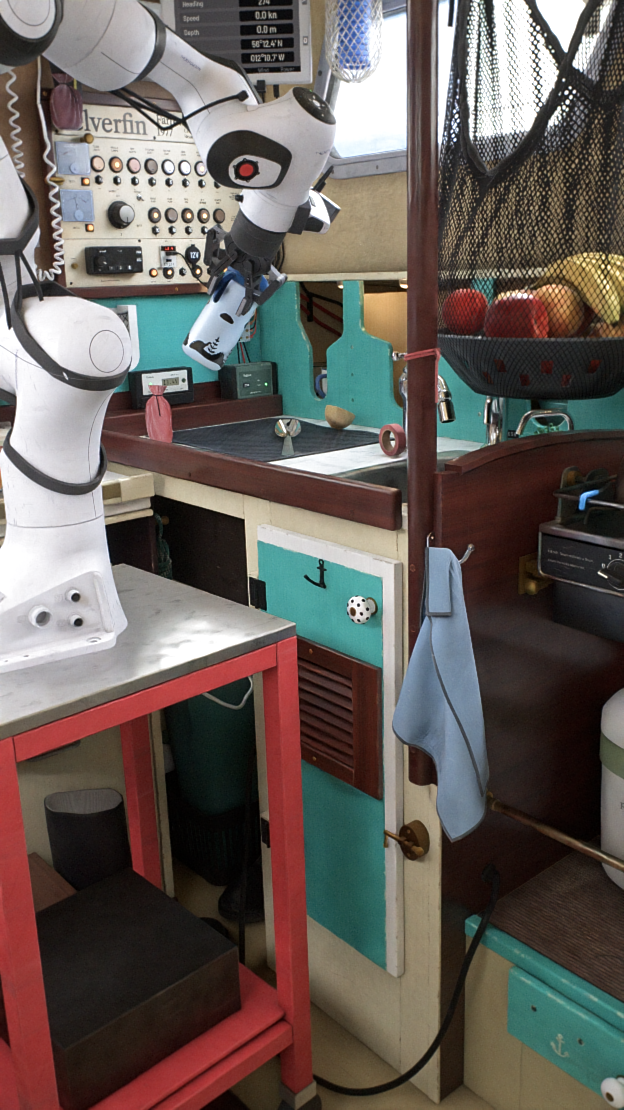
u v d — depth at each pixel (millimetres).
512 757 1399
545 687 1419
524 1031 1326
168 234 1936
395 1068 1513
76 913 1389
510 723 1380
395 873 1384
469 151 1261
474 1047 1445
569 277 1273
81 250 1825
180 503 1834
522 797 1436
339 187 1876
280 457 1636
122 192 1856
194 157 1940
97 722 1020
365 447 1722
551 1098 1343
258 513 1489
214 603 1268
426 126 1082
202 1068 1244
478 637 1294
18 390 1051
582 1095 1297
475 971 1409
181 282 1975
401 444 1614
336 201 1894
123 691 1033
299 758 1238
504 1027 1386
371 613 1304
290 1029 1327
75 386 1017
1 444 1664
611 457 1415
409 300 1144
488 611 1297
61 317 1004
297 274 2010
